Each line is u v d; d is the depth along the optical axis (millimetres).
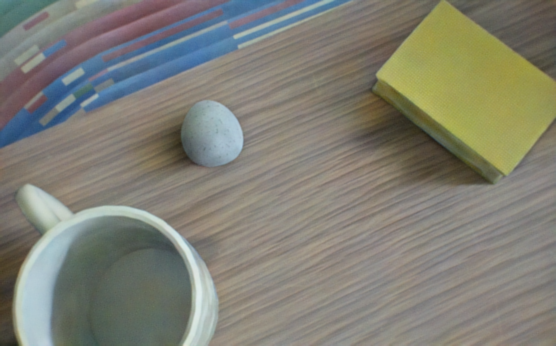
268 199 383
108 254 353
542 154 384
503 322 361
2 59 906
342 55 404
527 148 361
